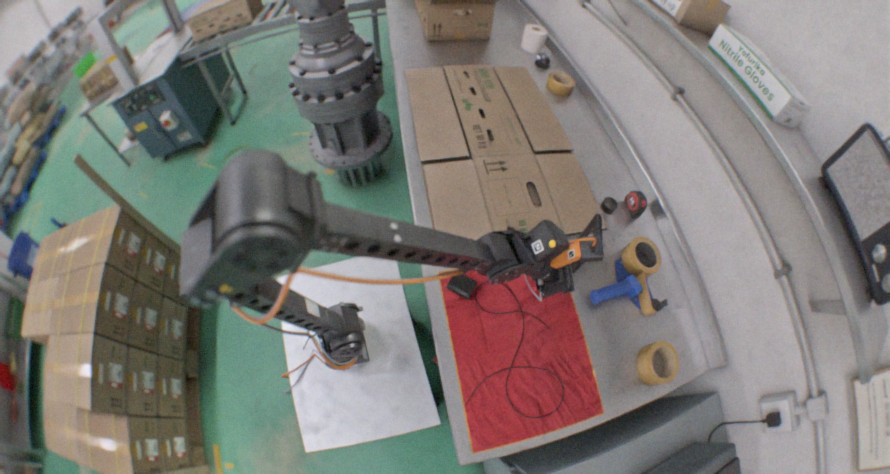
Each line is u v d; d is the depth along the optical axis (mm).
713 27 442
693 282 722
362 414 629
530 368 655
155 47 1464
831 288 323
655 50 710
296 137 2026
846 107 221
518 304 717
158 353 1005
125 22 4608
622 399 629
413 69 1055
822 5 173
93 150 1989
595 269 771
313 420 611
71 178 1805
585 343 685
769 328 495
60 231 772
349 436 604
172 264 1229
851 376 245
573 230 804
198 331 1376
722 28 355
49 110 2061
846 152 205
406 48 1167
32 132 1753
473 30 1183
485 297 721
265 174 200
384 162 1952
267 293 310
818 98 282
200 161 1909
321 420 613
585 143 973
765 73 303
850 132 229
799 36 266
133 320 879
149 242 1057
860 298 188
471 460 564
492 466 954
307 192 233
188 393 1214
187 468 915
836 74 217
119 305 805
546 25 1274
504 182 845
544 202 830
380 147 1593
